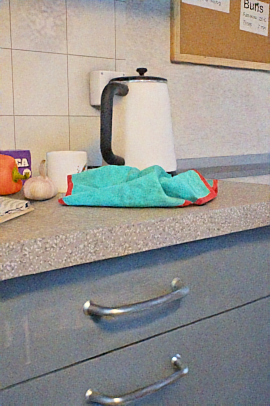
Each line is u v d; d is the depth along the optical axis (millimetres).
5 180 931
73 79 1317
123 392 752
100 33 1356
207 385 873
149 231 698
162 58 1512
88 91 1350
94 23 1341
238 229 819
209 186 866
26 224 674
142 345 767
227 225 801
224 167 1706
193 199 811
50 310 658
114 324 728
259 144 1843
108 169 904
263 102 1834
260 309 947
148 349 776
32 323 643
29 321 640
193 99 1610
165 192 825
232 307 894
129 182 804
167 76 1531
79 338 692
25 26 1219
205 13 1591
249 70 1767
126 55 1427
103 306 684
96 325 708
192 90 1603
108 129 979
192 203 829
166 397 811
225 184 1114
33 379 654
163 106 1047
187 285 816
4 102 1205
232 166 1730
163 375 802
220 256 860
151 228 700
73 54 1310
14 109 1223
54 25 1268
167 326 797
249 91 1778
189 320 827
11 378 632
